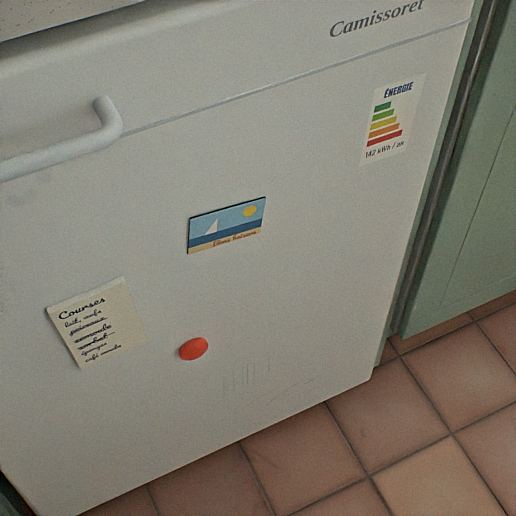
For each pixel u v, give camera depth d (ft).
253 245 2.504
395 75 2.170
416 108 2.336
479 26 2.423
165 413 3.171
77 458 3.113
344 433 4.016
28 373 2.471
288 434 4.012
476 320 4.431
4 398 2.518
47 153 1.634
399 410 4.095
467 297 3.894
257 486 3.847
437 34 2.117
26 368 2.443
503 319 4.436
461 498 3.816
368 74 2.112
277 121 2.087
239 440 3.991
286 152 2.209
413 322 3.826
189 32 1.716
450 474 3.889
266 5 1.759
